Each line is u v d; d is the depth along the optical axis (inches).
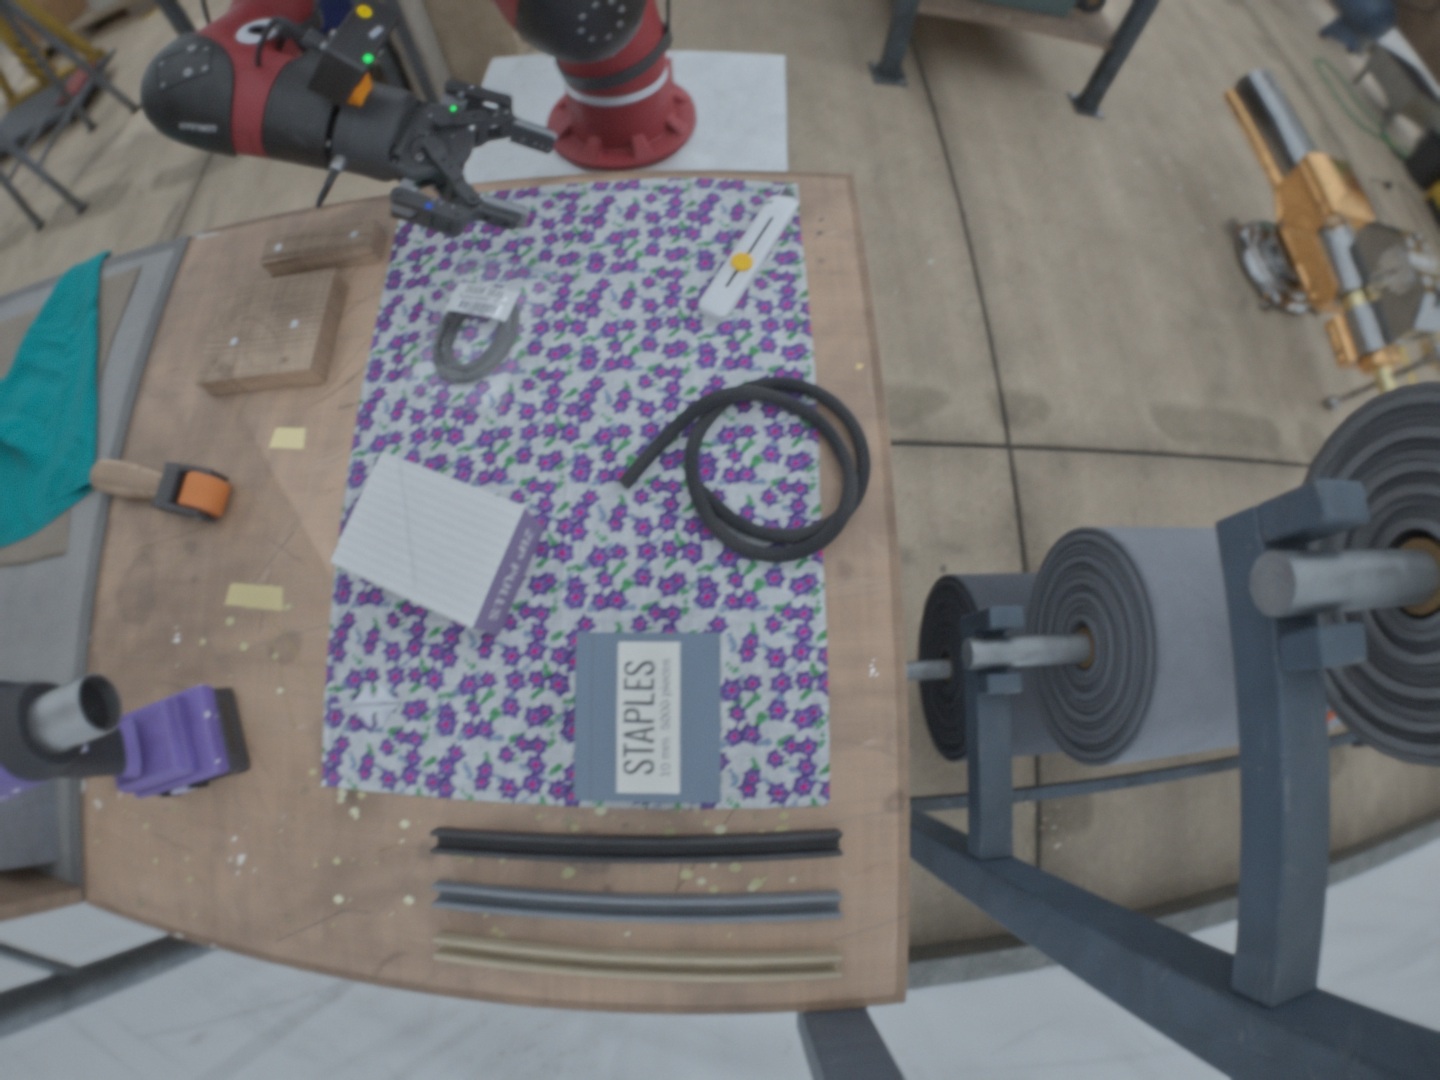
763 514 19.38
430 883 16.83
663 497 19.47
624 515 19.36
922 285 62.08
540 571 18.96
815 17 73.34
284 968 41.01
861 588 18.91
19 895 13.44
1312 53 81.61
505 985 16.14
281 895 16.56
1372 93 80.57
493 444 19.91
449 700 18.07
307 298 20.15
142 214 67.25
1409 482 9.70
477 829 17.16
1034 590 29.14
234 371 19.51
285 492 19.66
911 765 51.25
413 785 17.47
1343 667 11.62
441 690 18.12
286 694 18.09
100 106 75.78
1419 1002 20.54
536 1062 33.56
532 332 20.86
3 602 18.65
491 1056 33.66
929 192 65.24
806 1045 15.18
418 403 20.28
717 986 16.21
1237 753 50.68
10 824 14.40
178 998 31.55
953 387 59.30
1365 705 10.75
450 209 16.43
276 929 16.28
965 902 48.37
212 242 22.46
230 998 33.92
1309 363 61.26
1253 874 9.59
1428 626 9.07
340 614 18.65
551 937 16.53
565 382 20.40
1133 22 54.66
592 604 18.76
